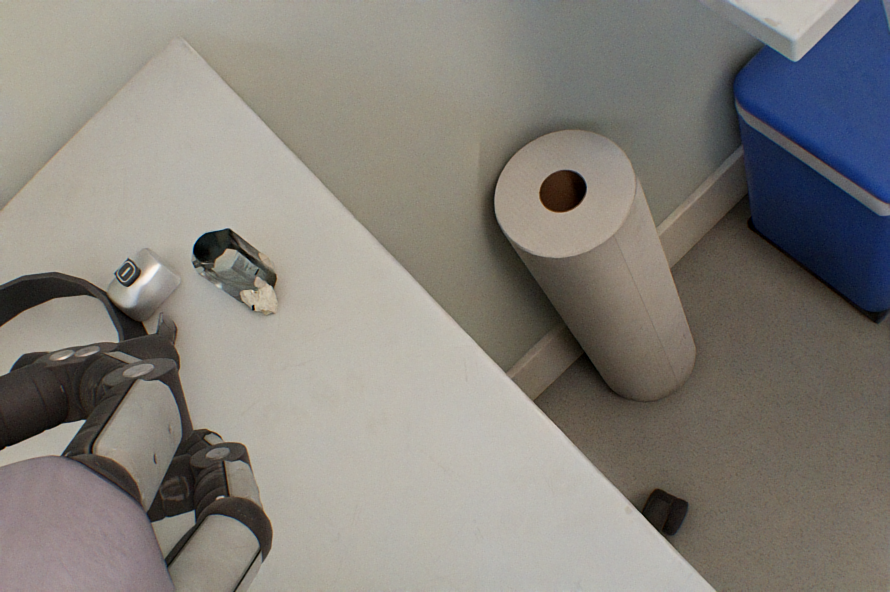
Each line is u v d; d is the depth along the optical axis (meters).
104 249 0.491
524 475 0.364
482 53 0.755
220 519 0.211
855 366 1.133
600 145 0.825
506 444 0.371
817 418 1.127
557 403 1.256
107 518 0.146
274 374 0.422
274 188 0.464
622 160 0.812
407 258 0.880
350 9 0.637
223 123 0.494
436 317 0.404
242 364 0.430
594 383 1.248
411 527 0.372
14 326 0.495
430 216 0.859
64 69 0.526
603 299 0.889
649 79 0.941
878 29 0.902
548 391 1.267
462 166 0.840
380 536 0.375
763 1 0.452
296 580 0.380
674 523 1.099
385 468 0.386
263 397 0.420
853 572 1.044
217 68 0.599
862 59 0.896
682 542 1.130
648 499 1.119
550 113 0.871
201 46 0.579
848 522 1.068
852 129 0.874
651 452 1.186
